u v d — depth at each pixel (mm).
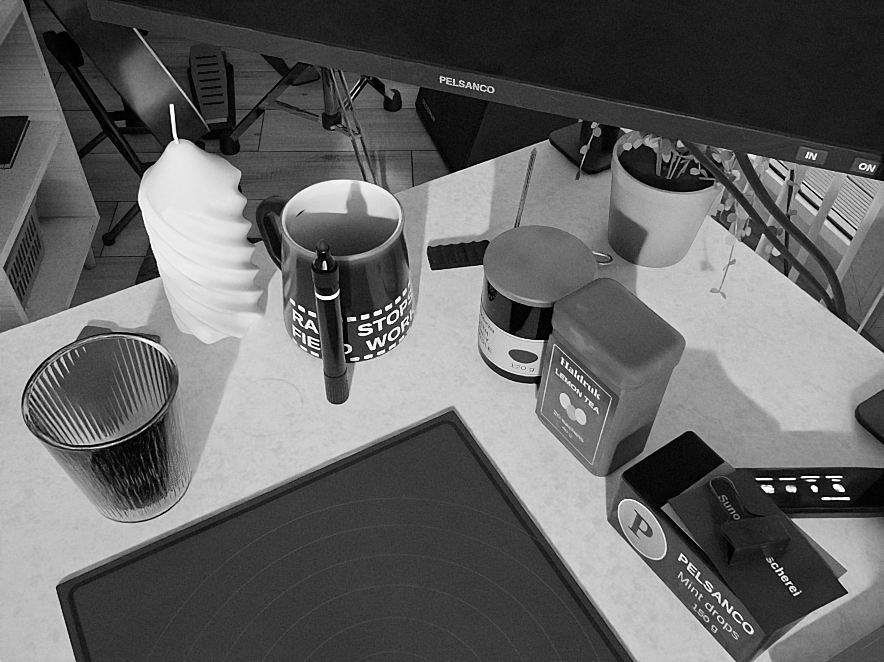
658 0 437
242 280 595
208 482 536
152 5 542
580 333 484
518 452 559
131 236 1850
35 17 2506
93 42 1554
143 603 476
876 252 1598
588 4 450
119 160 2037
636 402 491
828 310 661
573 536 517
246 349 613
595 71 476
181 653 458
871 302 1644
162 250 556
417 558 501
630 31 453
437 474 541
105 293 1727
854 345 635
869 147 457
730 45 442
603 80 479
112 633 464
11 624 469
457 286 666
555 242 570
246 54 2397
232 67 2324
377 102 2248
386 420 574
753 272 688
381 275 559
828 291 1476
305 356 611
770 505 468
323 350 542
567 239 573
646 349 476
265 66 2356
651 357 471
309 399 584
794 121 460
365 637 467
